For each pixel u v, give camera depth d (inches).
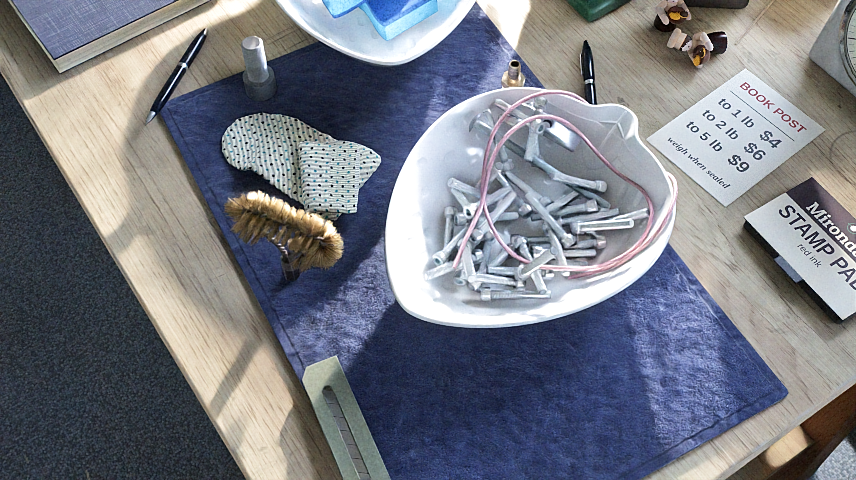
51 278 75.60
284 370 33.51
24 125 83.37
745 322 34.42
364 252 35.75
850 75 39.05
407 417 32.44
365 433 31.78
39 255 76.68
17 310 74.17
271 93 39.37
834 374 33.38
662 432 32.15
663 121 39.07
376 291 34.91
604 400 32.73
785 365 33.56
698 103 39.48
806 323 34.39
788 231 35.67
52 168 81.02
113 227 36.54
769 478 59.57
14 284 75.34
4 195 79.63
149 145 38.52
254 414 32.69
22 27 41.80
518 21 41.90
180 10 42.11
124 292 74.95
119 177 37.72
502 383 33.06
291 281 35.13
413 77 40.07
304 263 32.76
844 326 34.33
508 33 41.54
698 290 34.90
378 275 35.25
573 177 35.13
